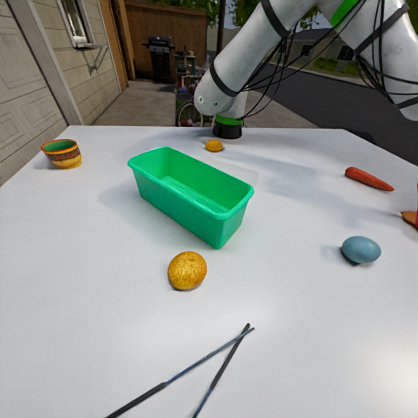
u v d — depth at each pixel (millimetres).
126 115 3040
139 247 368
